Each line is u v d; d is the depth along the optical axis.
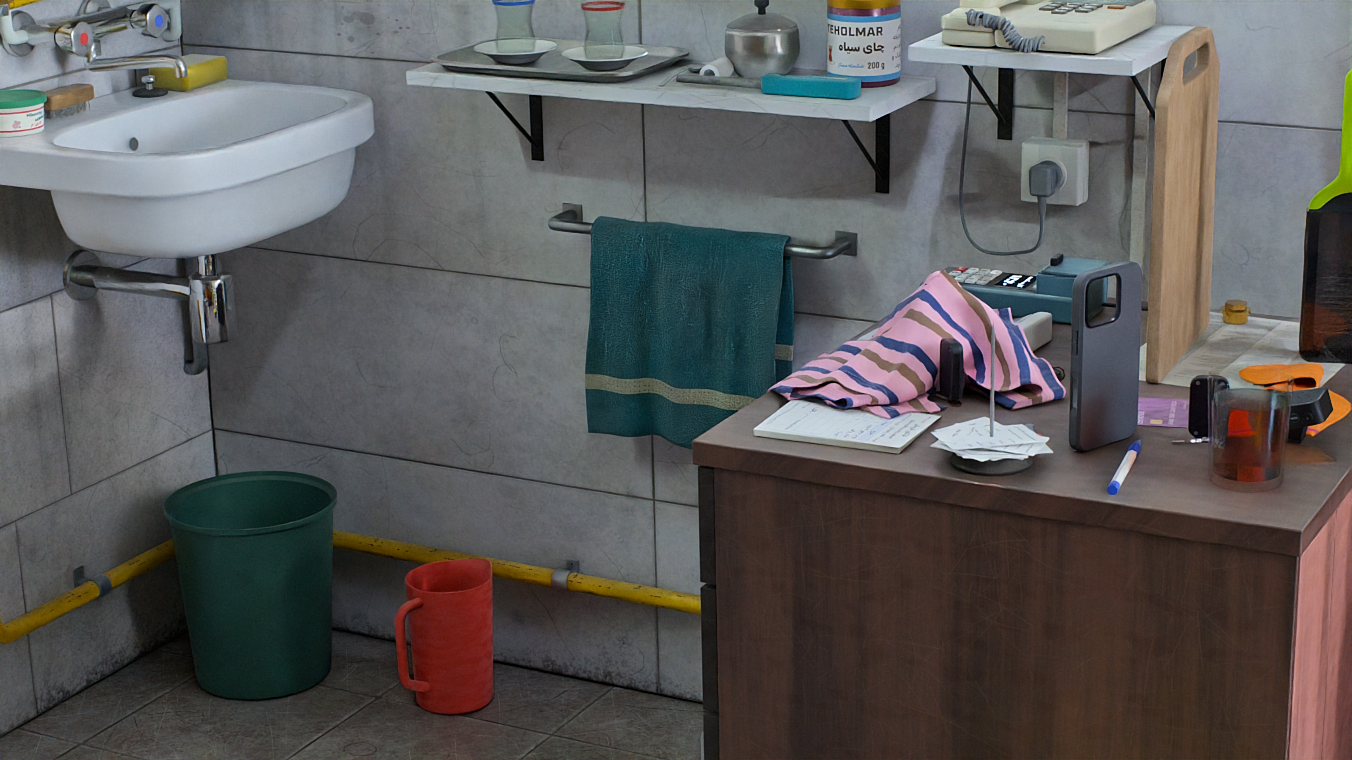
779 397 2.426
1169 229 2.403
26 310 3.318
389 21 3.358
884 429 2.302
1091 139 2.935
